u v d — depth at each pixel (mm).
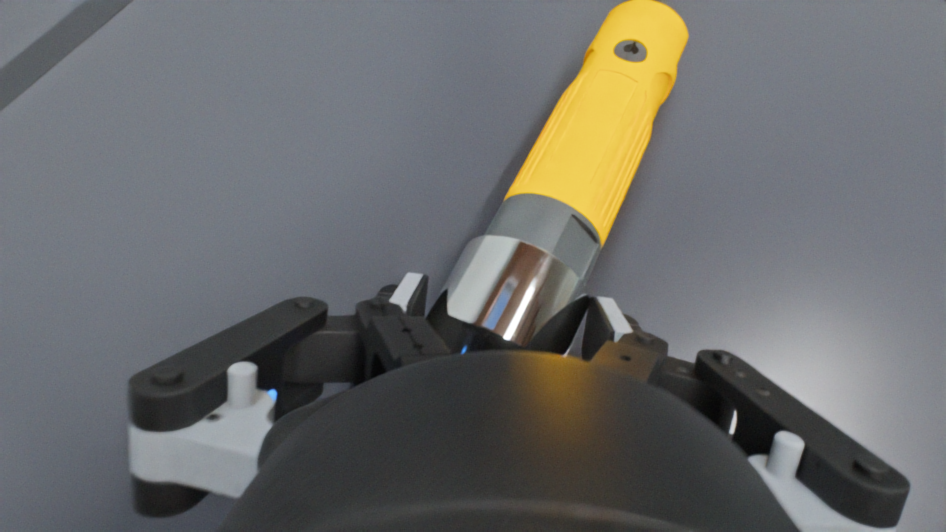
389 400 59
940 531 192
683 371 148
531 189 200
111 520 201
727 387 133
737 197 250
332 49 295
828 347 220
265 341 123
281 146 269
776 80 277
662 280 234
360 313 147
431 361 67
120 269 243
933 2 296
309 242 246
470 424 51
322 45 296
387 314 148
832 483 101
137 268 243
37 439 214
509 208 200
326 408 67
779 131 264
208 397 105
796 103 271
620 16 245
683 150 261
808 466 106
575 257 195
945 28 288
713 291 231
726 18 296
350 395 66
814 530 97
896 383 213
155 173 264
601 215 202
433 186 257
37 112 282
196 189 260
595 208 200
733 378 134
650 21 238
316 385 149
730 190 251
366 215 251
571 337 186
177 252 246
